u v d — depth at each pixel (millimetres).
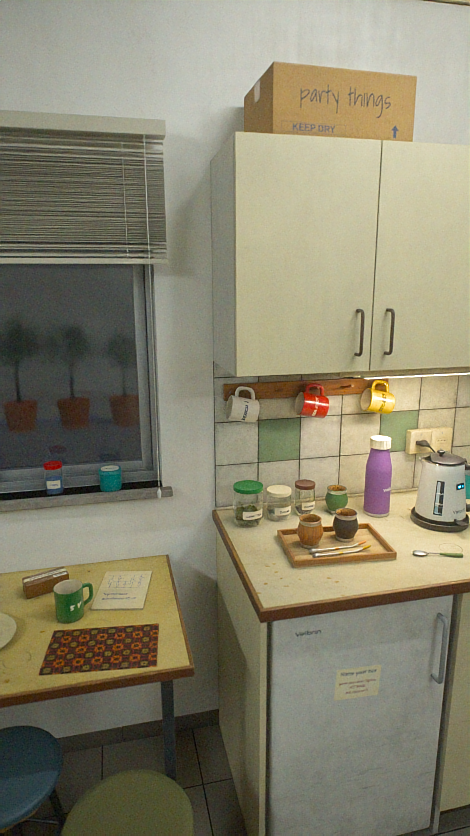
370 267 1456
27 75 1453
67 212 1487
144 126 1459
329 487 1847
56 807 1480
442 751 1589
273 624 1354
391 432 1954
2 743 1443
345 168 1379
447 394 1970
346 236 1421
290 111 1347
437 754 1613
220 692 2009
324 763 1486
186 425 1784
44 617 1520
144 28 1490
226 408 1770
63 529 1772
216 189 1542
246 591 1421
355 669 1432
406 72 1677
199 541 1893
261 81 1400
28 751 1418
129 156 1502
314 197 1378
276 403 1827
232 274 1411
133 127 1454
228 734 1894
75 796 1800
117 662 1333
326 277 1435
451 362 1580
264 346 1441
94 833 1204
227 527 1735
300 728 1438
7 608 1564
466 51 1704
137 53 1500
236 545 1615
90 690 1270
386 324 1506
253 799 1550
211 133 1591
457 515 1692
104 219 1511
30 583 1603
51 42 1448
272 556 1548
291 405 1841
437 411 1977
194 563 1909
